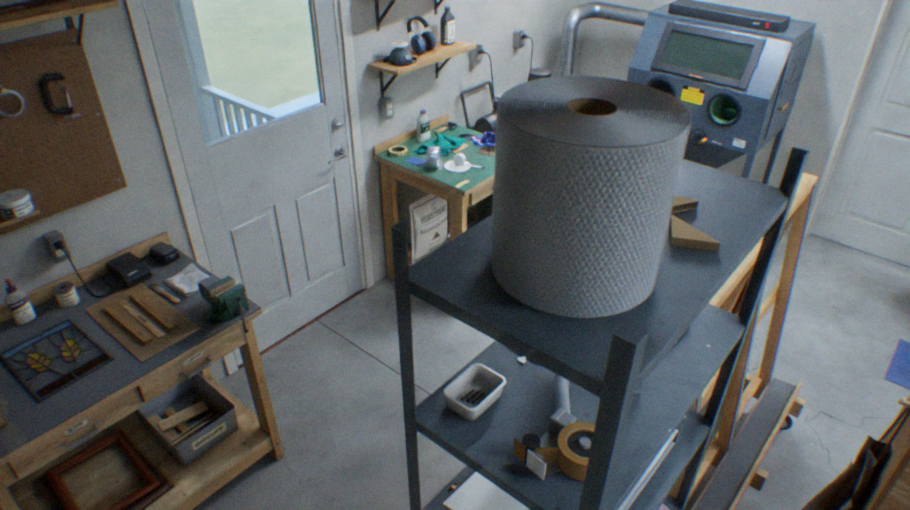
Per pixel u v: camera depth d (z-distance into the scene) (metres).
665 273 1.136
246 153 2.880
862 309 3.721
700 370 1.451
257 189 3.003
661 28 3.781
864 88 3.793
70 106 2.181
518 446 1.231
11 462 1.847
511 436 1.297
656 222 0.976
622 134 0.897
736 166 4.427
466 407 1.303
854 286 3.909
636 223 0.947
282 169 3.073
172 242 2.756
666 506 2.011
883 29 3.597
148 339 2.188
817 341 3.491
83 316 2.316
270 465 2.825
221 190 2.851
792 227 2.516
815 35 3.746
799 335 3.534
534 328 1.013
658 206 0.956
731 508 2.330
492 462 1.244
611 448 0.956
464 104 3.884
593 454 0.989
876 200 4.024
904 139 3.777
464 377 1.388
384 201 3.672
